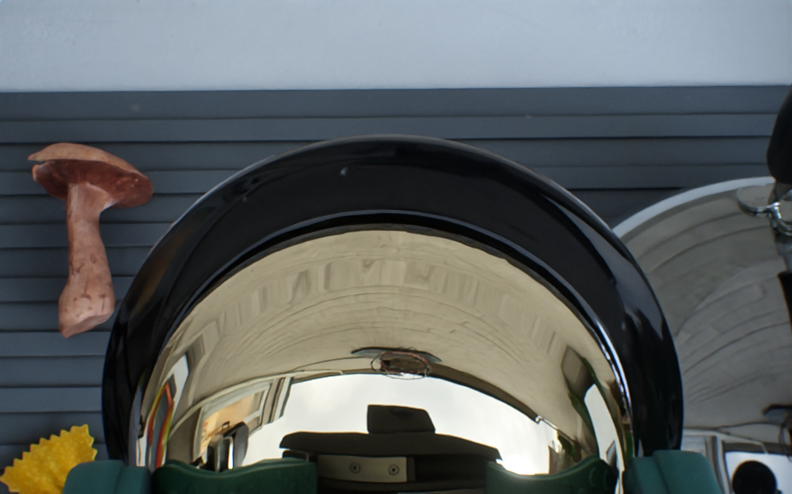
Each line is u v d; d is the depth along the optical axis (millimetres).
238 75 647
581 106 641
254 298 260
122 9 655
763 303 486
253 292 261
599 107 641
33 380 606
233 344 254
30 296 614
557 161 634
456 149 275
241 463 249
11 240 620
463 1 658
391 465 246
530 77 648
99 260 596
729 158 636
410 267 258
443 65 649
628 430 269
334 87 646
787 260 496
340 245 261
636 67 650
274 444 248
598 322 274
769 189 525
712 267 503
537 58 651
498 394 248
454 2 657
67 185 611
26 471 590
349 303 251
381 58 650
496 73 648
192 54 649
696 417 478
